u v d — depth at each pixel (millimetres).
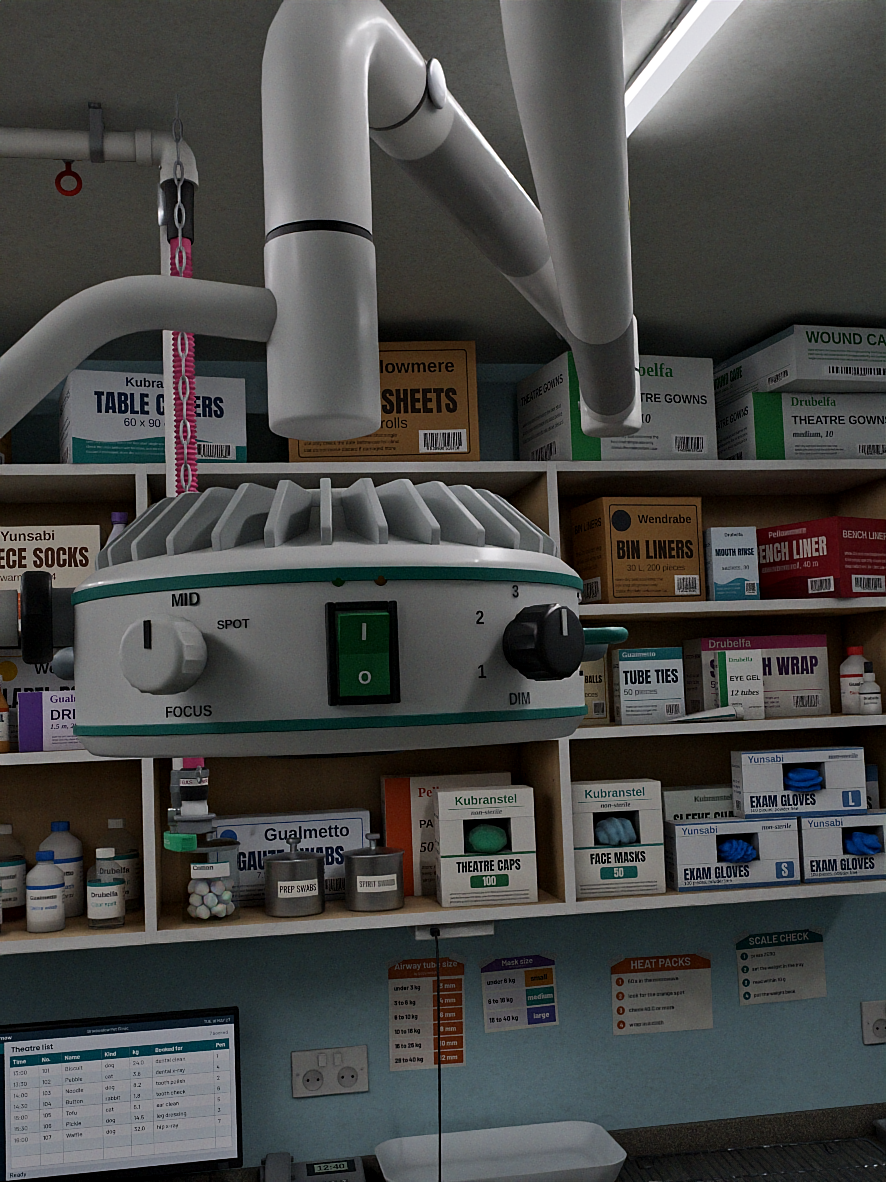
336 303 555
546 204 660
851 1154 2581
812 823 2421
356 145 569
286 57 565
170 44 1334
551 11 494
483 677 478
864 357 2416
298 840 2300
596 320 843
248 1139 2476
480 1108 2559
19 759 2151
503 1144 2513
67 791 2459
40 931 2192
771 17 1326
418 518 492
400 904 2302
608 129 569
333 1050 2508
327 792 2545
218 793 2508
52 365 534
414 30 1325
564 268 752
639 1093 2618
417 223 1867
